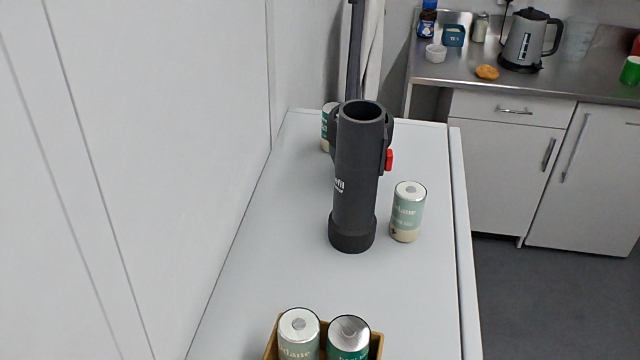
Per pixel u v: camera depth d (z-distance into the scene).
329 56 0.969
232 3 0.360
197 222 0.343
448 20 2.342
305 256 0.425
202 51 0.314
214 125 0.354
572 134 2.076
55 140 0.181
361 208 0.400
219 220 0.392
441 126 0.590
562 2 2.222
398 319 0.377
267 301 0.387
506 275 2.384
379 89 2.632
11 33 0.153
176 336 0.328
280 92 0.561
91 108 0.202
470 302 0.393
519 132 2.114
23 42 0.159
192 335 0.359
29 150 0.168
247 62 0.417
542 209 2.334
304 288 0.398
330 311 0.382
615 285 2.346
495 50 2.221
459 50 2.210
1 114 0.153
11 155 0.160
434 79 1.990
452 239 0.445
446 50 2.093
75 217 0.199
